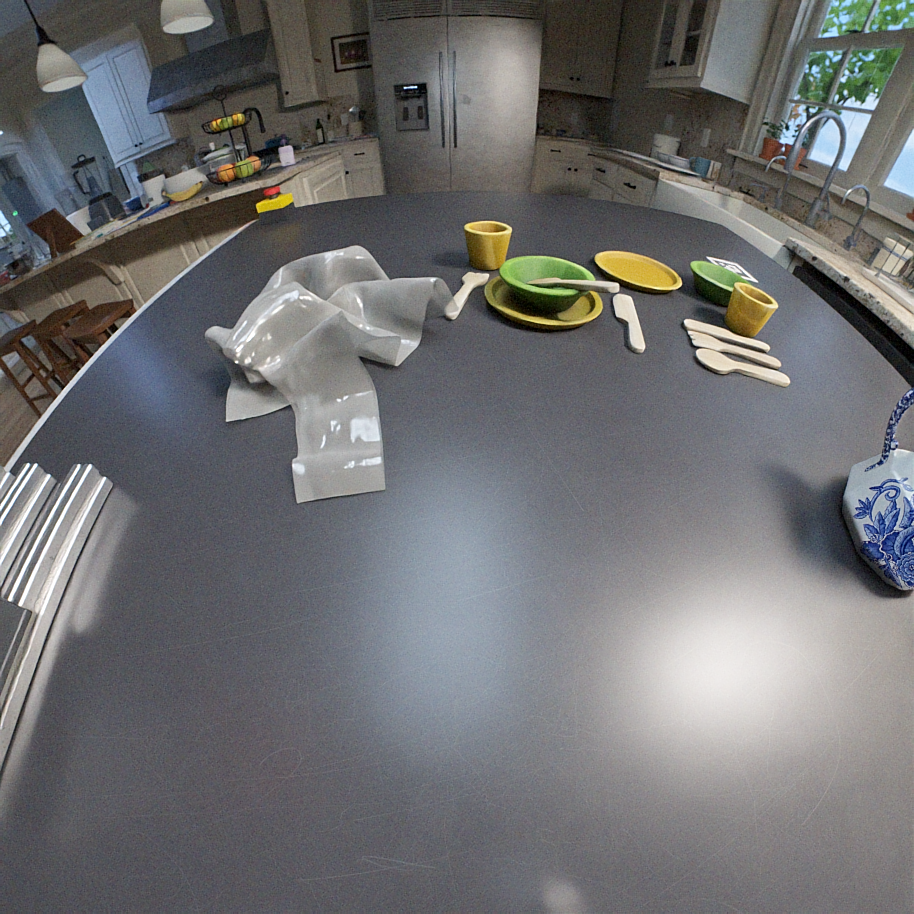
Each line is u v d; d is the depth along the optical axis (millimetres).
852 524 180
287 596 174
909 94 391
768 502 208
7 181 1801
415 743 132
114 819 83
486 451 236
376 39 1629
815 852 75
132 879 68
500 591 179
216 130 826
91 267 1225
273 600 172
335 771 121
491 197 704
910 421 272
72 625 143
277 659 152
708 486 218
